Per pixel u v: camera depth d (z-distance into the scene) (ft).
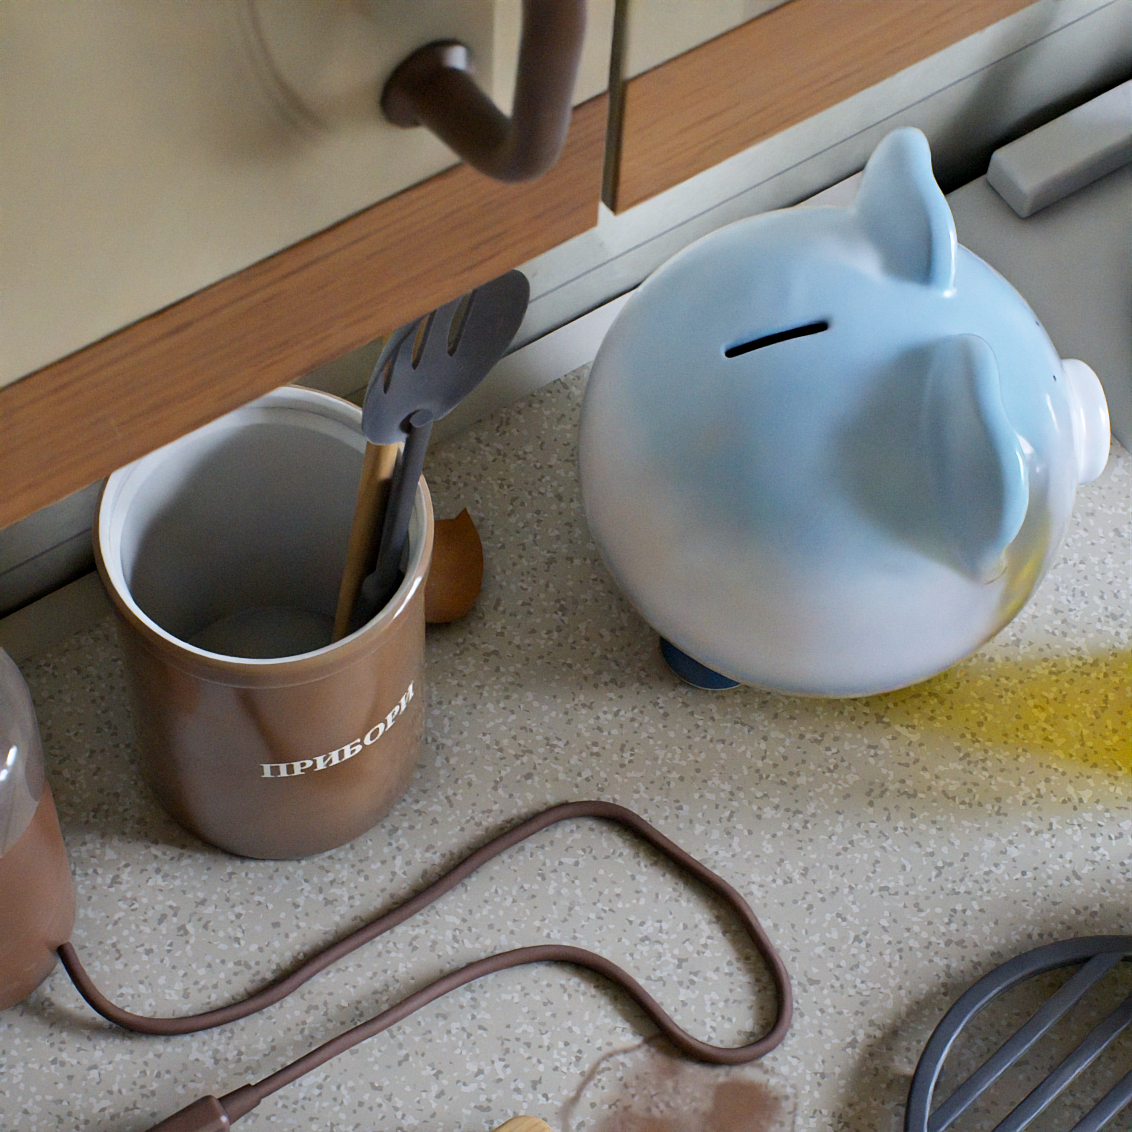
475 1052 3.715
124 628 3.500
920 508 3.567
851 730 3.981
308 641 3.975
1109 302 4.452
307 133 1.799
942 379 3.551
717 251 3.743
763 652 3.675
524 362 4.233
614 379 3.724
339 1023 3.726
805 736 3.972
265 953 3.771
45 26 1.586
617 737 3.958
